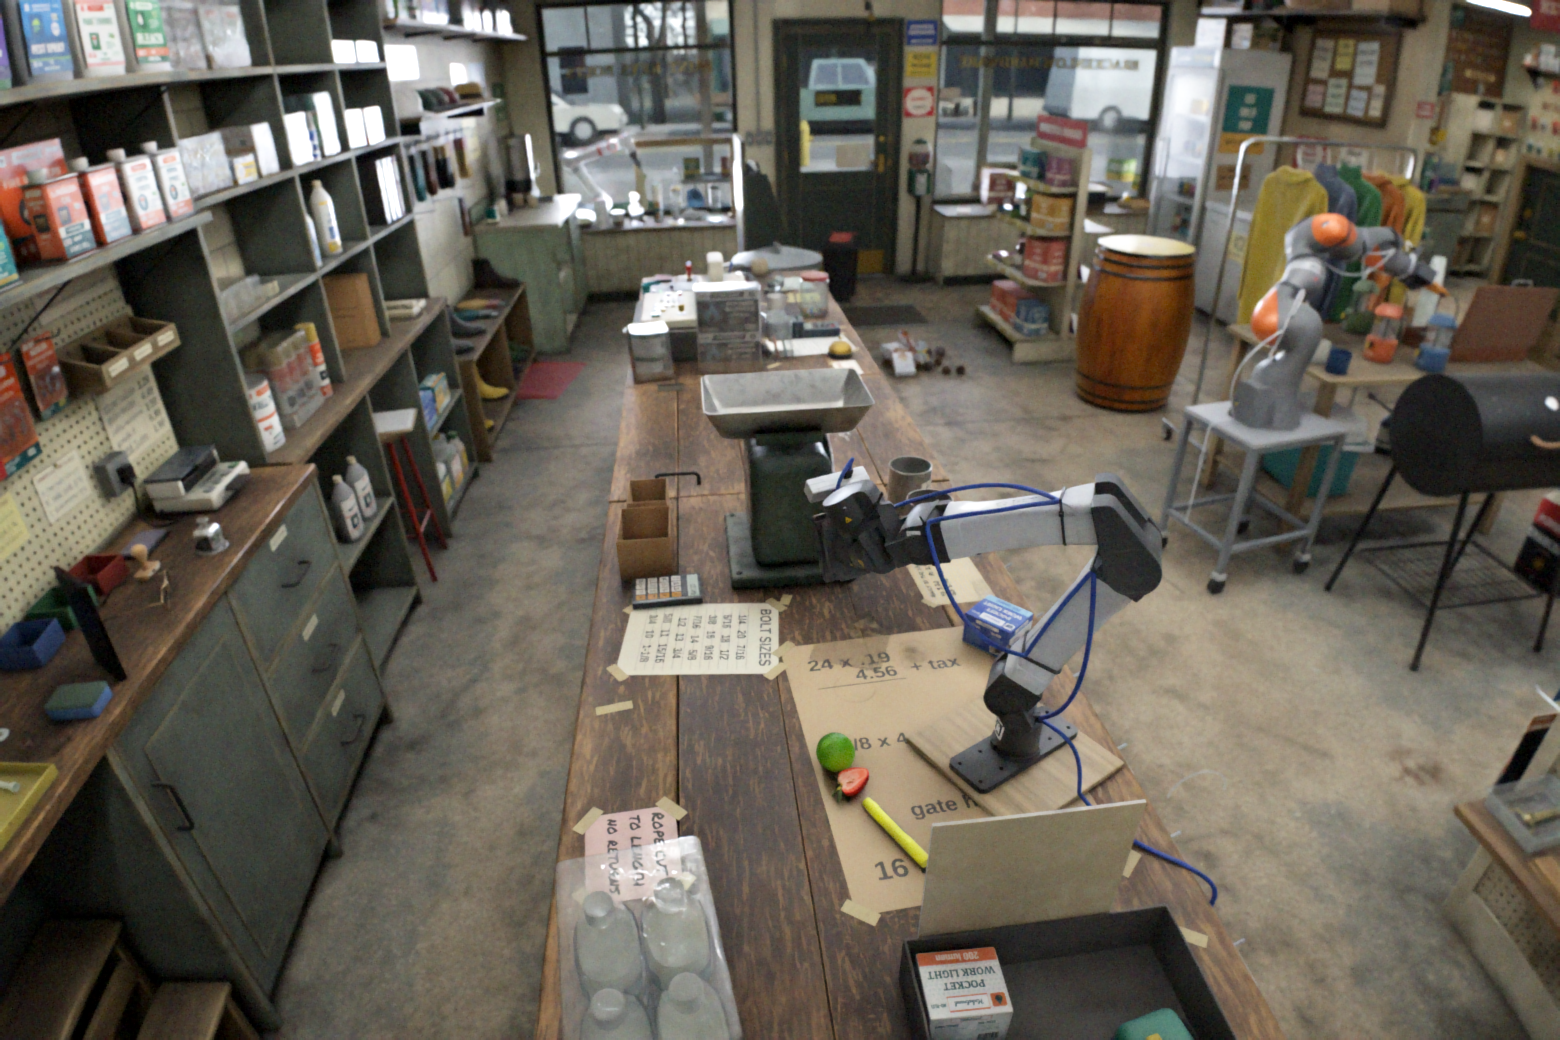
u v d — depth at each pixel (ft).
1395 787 7.430
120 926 4.902
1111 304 14.629
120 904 4.951
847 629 4.804
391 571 10.345
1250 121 19.674
